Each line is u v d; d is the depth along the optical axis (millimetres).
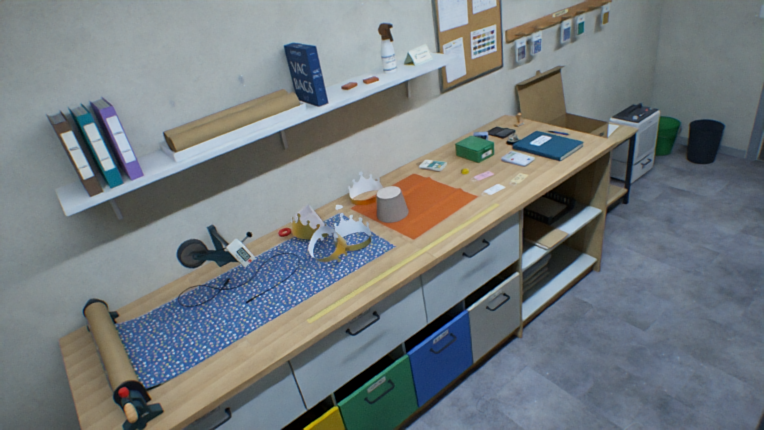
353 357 1913
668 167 4013
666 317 2687
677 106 4200
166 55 1824
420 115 2712
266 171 2244
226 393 1556
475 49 2783
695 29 3828
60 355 1944
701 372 2360
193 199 2075
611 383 2392
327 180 2472
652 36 4003
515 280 2475
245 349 1707
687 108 4141
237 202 2206
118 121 1605
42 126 1656
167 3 1767
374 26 2339
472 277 2231
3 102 1566
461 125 2941
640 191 3778
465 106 2908
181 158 1776
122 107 1791
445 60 2369
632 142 3403
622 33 3705
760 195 3494
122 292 2018
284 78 2147
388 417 2194
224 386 1578
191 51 1873
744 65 3667
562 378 2463
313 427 1906
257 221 2302
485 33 2790
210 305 1942
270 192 2294
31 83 1596
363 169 2591
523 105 3165
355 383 2421
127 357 1615
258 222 2307
